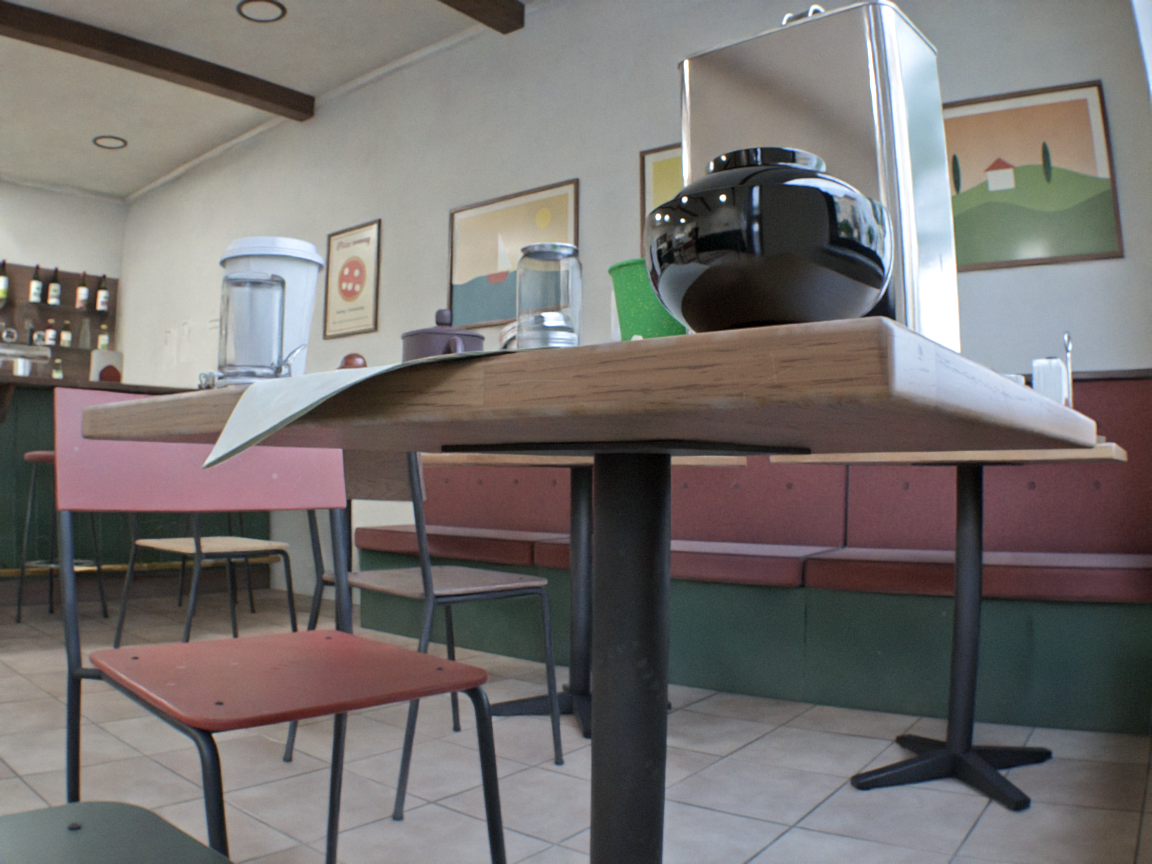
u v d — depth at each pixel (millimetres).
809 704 2569
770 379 293
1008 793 1613
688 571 2810
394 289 4485
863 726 2301
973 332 2720
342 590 1346
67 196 6293
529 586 2002
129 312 6537
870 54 499
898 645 2415
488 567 3412
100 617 3744
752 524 3085
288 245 721
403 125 4521
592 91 3744
